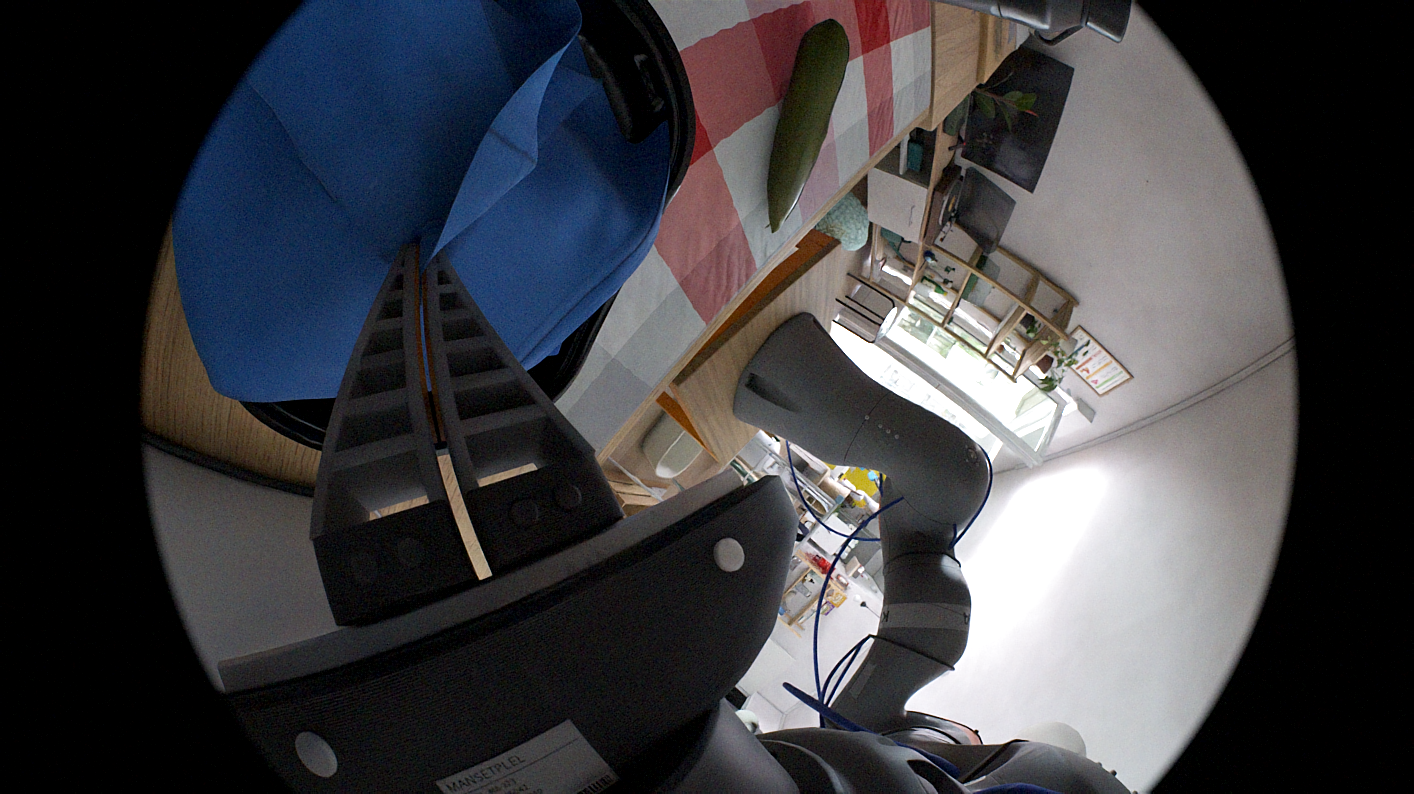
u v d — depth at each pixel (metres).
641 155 0.130
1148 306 0.772
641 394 0.283
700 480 2.748
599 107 0.111
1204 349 0.478
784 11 0.117
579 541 0.053
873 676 0.306
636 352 0.248
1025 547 2.022
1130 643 0.471
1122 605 0.667
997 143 0.921
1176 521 0.552
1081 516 1.486
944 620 0.305
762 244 0.272
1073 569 1.251
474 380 0.050
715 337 0.467
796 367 0.522
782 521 0.065
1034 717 0.695
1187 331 0.565
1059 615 1.106
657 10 0.088
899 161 1.378
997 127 0.849
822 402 0.510
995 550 2.512
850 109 0.222
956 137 1.110
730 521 0.057
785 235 0.286
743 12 0.108
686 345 0.287
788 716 3.299
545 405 0.056
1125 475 1.171
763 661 3.658
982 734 0.899
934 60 0.239
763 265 0.293
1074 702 0.546
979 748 0.081
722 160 0.186
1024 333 1.865
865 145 0.273
